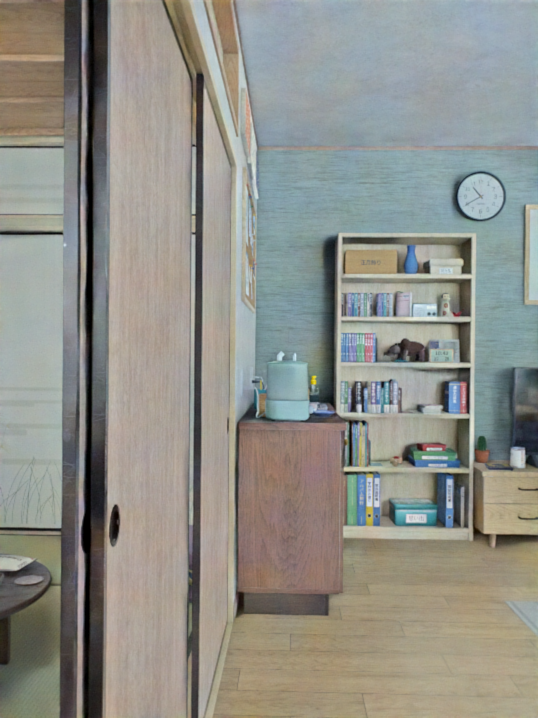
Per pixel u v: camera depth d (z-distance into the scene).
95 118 1.009
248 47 2.923
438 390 4.255
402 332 4.259
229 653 2.442
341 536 2.772
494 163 4.251
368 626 2.698
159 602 1.456
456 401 4.022
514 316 4.254
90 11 1.035
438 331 4.252
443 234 3.964
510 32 2.772
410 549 3.785
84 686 1.036
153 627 1.394
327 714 2.034
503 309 4.256
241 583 2.785
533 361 4.253
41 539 3.924
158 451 1.427
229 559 2.710
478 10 2.599
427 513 4.027
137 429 1.229
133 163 1.180
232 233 2.700
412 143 4.207
